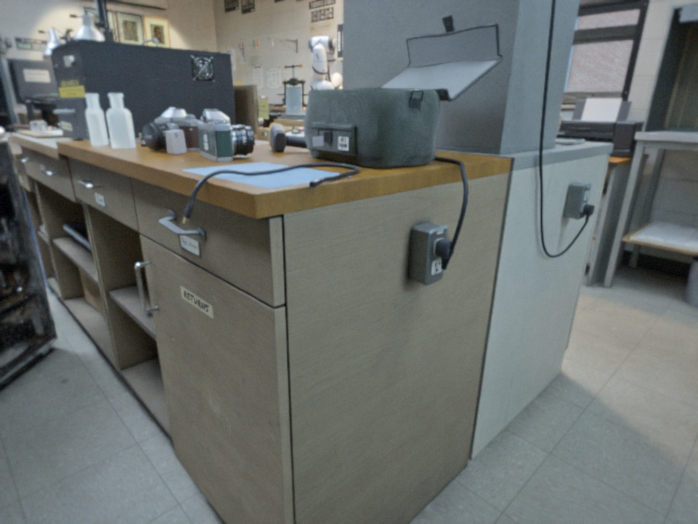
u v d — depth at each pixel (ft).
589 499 3.890
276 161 2.806
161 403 4.459
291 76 16.801
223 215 2.141
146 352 5.156
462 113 3.564
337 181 2.084
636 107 9.102
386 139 2.445
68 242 6.302
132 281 4.824
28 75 15.297
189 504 3.781
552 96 3.798
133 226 3.195
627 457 4.370
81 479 4.015
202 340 2.729
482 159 3.100
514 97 3.342
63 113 4.499
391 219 2.418
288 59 16.698
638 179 9.063
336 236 2.151
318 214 2.030
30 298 5.686
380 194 2.299
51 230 6.400
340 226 2.152
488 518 3.695
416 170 2.497
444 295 3.053
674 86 8.272
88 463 4.195
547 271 4.412
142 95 4.566
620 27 9.493
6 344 5.298
